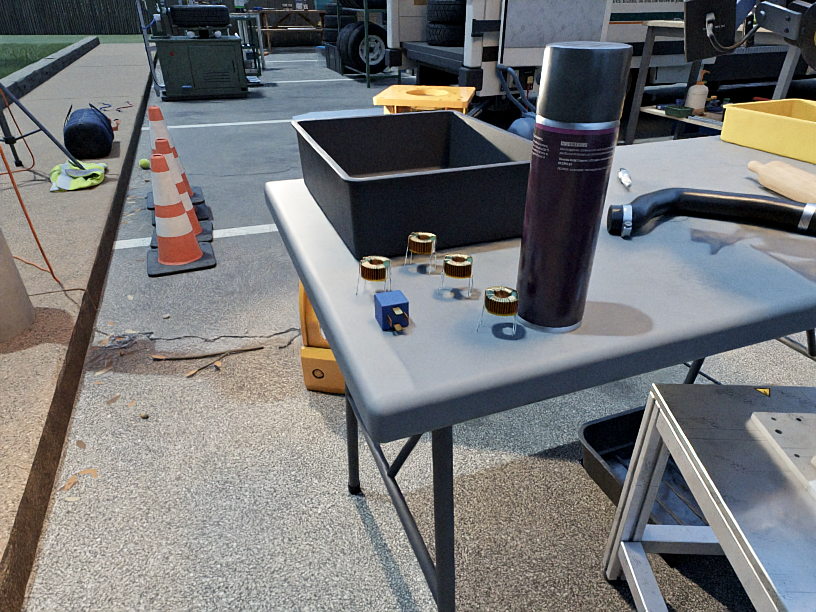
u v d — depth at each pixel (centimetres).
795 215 68.8
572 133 40.2
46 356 155.9
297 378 163.1
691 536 100.0
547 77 40.1
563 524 118.3
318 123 83.8
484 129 81.0
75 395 156.0
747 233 69.7
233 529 116.9
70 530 116.9
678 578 107.6
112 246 248.1
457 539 114.8
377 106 572.3
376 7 675.5
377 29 702.5
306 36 1247.8
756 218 71.8
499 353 46.0
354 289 56.1
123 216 282.6
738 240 67.7
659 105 402.0
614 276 58.9
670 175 92.4
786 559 59.3
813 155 97.8
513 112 544.3
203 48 576.8
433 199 60.8
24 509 112.8
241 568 109.0
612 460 133.9
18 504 112.0
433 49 470.4
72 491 126.0
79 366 165.2
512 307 46.3
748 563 61.1
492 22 373.7
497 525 117.9
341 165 87.9
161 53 565.7
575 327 49.2
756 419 77.6
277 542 114.1
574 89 38.8
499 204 64.4
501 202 64.3
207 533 116.1
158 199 217.1
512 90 403.8
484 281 57.7
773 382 162.4
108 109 492.3
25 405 137.3
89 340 180.8
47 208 263.5
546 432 143.2
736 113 109.8
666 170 95.1
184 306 200.9
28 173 314.3
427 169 93.5
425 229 62.4
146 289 212.4
